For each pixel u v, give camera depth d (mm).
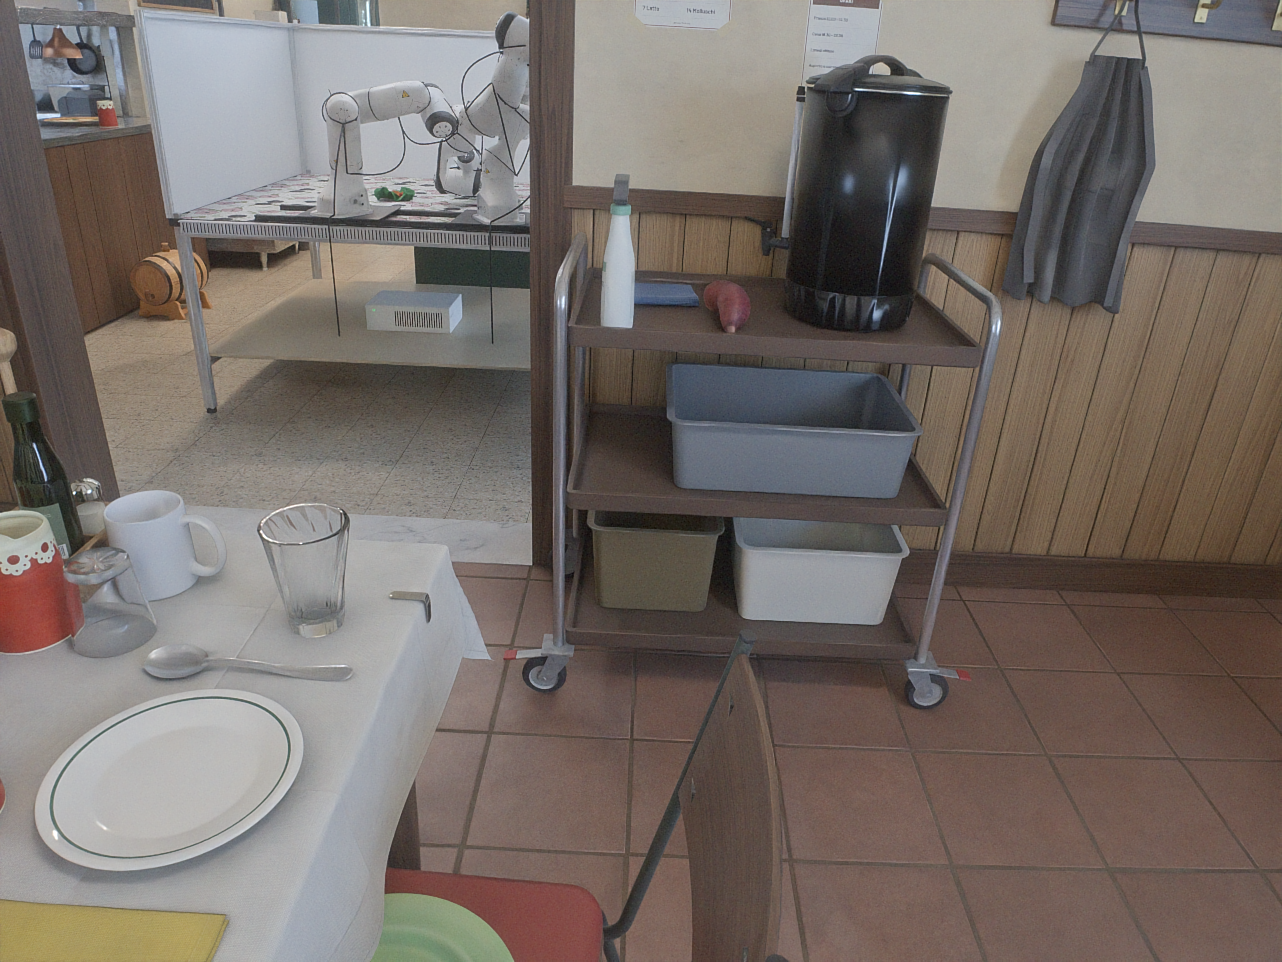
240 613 911
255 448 3033
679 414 2104
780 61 1887
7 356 858
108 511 908
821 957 1399
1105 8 1811
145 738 729
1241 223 2023
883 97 1523
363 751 755
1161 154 1959
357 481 2846
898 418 1883
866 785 1749
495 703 1918
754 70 1895
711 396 2089
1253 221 2021
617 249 1586
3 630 813
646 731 1861
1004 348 2165
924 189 1624
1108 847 1629
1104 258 2009
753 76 1900
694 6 1840
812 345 1597
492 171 2982
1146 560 2419
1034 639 2239
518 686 1973
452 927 890
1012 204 2013
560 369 1619
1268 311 2115
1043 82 1897
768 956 507
